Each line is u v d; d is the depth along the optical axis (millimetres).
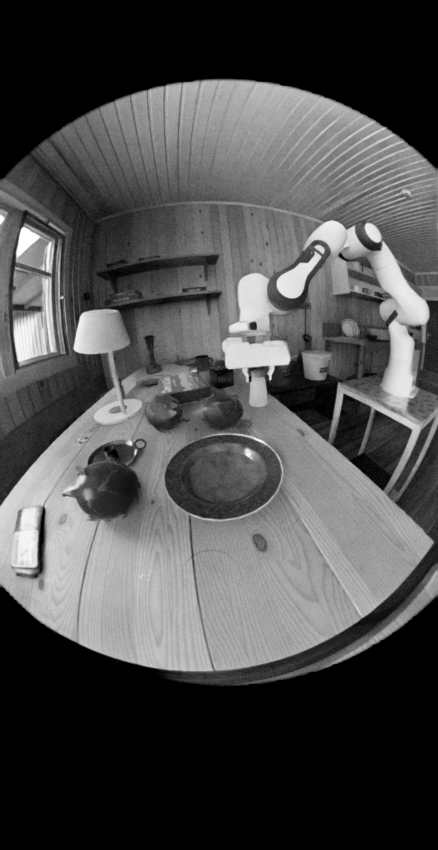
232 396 435
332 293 1662
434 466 626
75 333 1002
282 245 1419
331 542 136
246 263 1427
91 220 908
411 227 705
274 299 381
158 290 1362
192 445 350
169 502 232
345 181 594
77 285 962
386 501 156
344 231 342
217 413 395
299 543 149
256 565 131
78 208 646
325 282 1610
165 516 206
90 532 152
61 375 834
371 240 295
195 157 560
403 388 460
